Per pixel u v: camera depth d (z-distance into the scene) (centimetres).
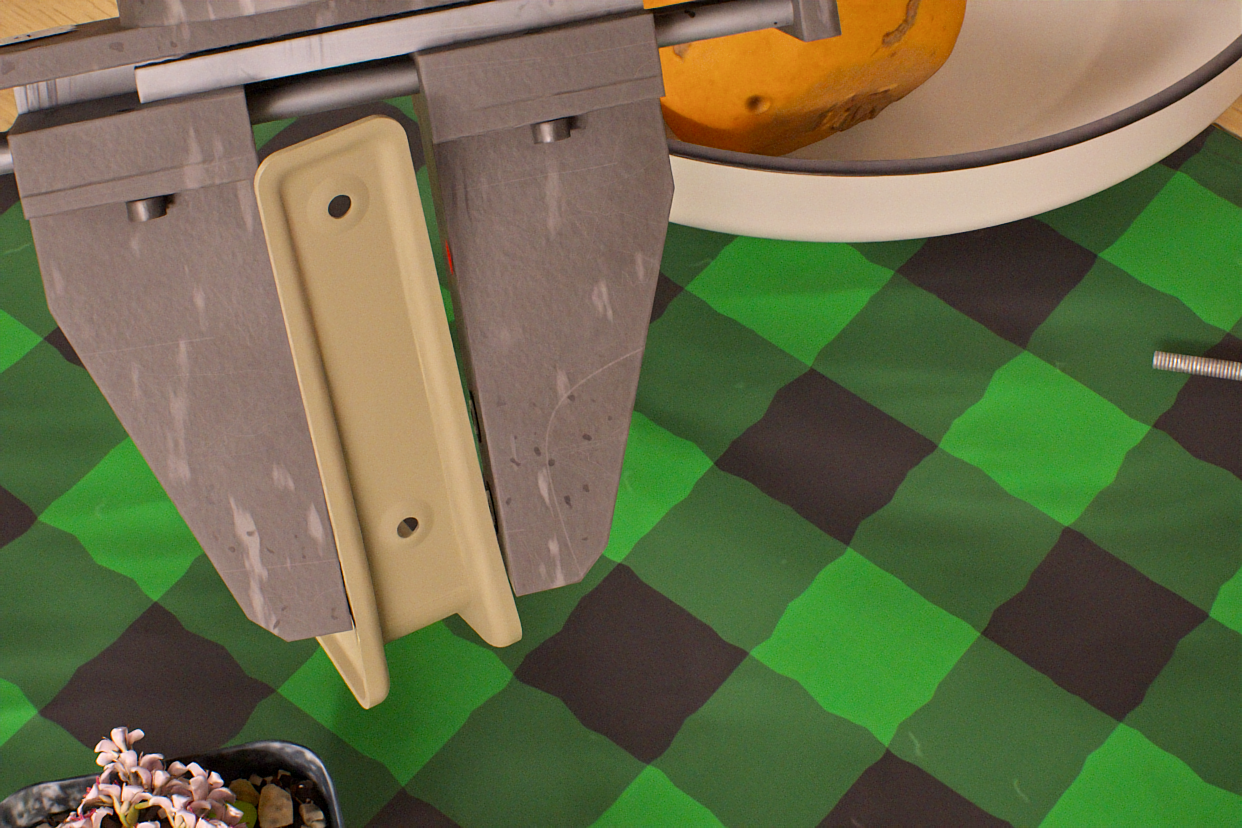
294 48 39.0
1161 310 57.0
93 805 43.9
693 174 52.0
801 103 53.8
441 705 50.9
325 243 38.0
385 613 41.9
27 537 53.0
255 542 40.5
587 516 41.2
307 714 50.7
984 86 59.4
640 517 53.6
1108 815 49.9
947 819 49.8
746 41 53.1
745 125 53.9
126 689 50.9
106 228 39.1
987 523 53.8
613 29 38.9
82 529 53.1
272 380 40.0
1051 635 52.2
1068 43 60.3
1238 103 60.9
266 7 37.2
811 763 50.4
